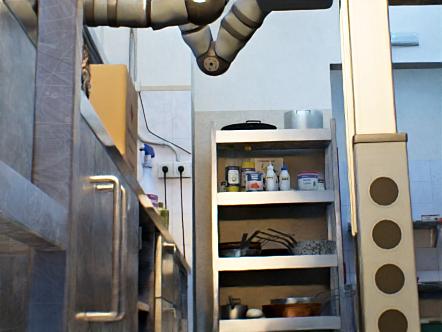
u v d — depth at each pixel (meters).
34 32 0.954
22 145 0.879
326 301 5.277
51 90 0.649
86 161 1.276
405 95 8.277
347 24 1.627
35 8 1.416
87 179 1.282
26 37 0.906
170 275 3.039
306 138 5.051
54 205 0.577
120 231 1.291
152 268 2.643
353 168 1.548
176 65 5.079
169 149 4.947
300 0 1.697
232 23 1.916
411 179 8.068
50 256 0.618
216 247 4.852
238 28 1.916
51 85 0.650
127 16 1.427
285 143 5.298
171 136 4.967
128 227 1.795
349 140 1.571
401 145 1.532
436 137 8.191
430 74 8.350
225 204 4.920
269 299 5.257
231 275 5.278
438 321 7.235
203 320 5.198
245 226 5.361
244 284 5.269
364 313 1.459
